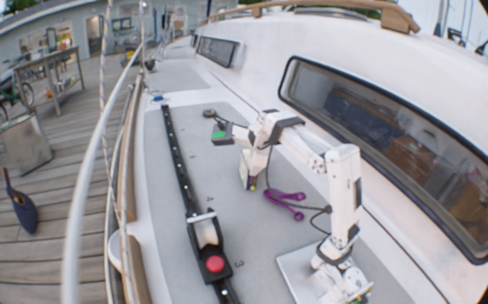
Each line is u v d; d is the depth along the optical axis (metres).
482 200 0.816
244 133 0.372
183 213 0.419
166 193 0.462
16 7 7.226
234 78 1.187
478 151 0.171
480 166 0.197
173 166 0.548
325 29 0.552
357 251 0.349
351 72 0.470
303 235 0.390
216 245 0.333
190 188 0.467
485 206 0.775
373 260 0.325
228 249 0.356
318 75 3.314
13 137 0.848
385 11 0.348
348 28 0.475
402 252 0.330
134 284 0.236
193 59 2.081
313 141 0.287
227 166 0.569
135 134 0.678
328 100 3.713
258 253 0.353
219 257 0.288
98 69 4.368
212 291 0.282
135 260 0.277
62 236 0.737
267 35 0.851
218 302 0.266
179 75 1.423
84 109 2.094
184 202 0.429
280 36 0.766
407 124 2.330
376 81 0.429
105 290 0.589
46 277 0.518
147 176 0.504
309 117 0.568
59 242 0.701
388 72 0.392
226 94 1.091
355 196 0.231
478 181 0.872
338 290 0.246
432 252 0.277
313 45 0.611
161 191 0.466
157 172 0.521
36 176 1.035
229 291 0.274
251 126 0.350
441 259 0.250
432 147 1.962
